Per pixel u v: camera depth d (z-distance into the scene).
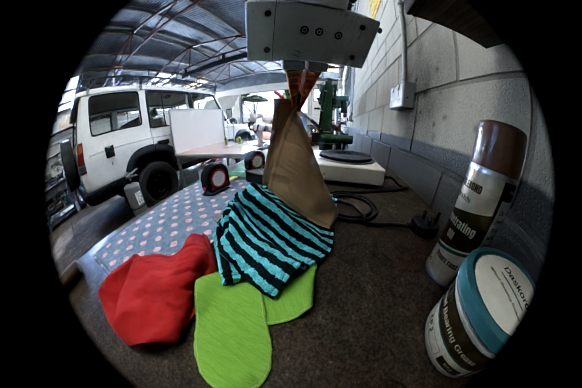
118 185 1.155
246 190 0.217
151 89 1.384
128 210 1.789
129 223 0.234
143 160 1.691
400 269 0.174
